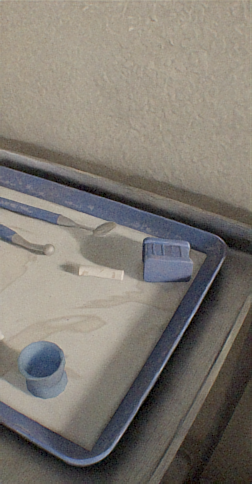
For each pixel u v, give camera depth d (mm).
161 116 400
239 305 348
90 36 383
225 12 305
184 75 361
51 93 452
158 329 324
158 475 210
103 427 261
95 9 361
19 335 317
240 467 765
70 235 410
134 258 386
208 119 376
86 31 381
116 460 247
